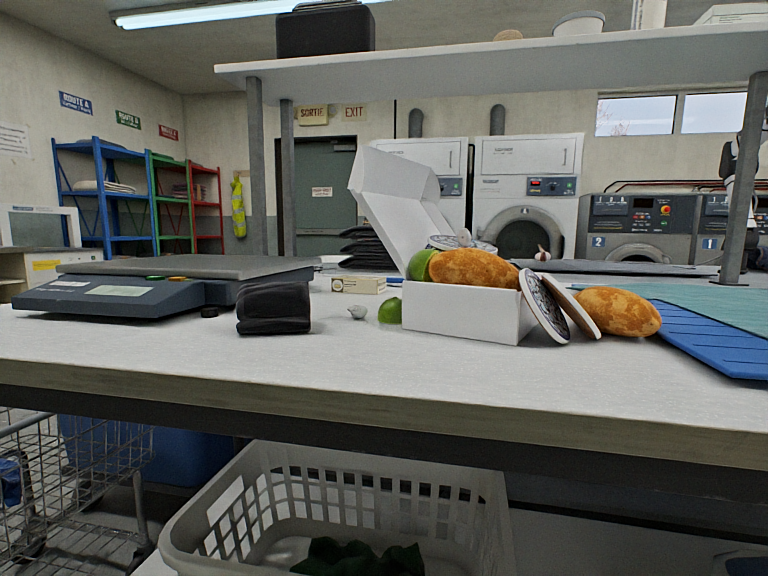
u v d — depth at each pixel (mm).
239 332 464
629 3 2794
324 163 4786
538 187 3034
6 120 3033
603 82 1012
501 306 441
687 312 574
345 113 4434
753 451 259
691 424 266
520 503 1492
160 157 3943
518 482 1232
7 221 2826
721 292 750
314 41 1001
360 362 380
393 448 357
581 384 331
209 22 3116
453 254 473
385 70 955
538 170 3022
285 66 942
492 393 310
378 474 958
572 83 1022
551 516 1086
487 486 875
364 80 1021
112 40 3431
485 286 474
